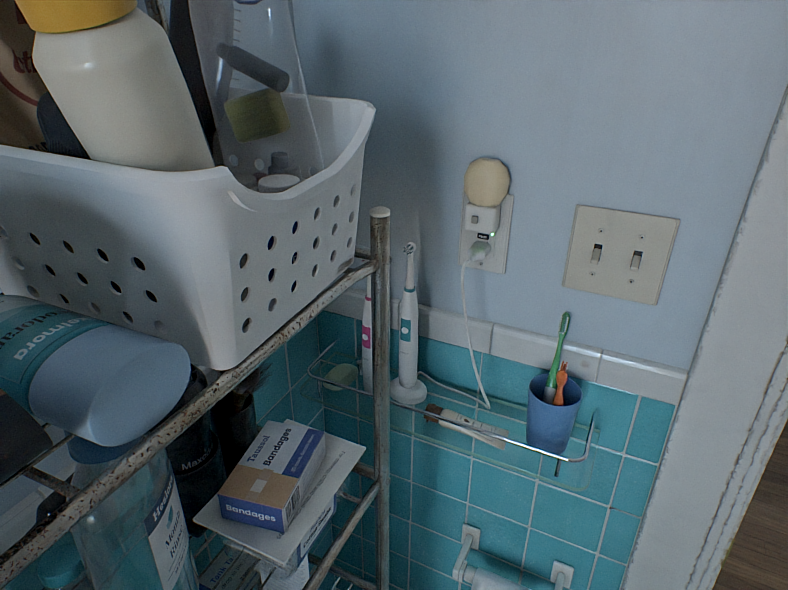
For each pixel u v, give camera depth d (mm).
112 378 282
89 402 276
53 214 333
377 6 689
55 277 372
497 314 809
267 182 399
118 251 328
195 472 581
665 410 752
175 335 353
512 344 808
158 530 442
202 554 808
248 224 324
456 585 1122
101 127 274
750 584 1679
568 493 891
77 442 392
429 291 843
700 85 582
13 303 343
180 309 335
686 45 572
